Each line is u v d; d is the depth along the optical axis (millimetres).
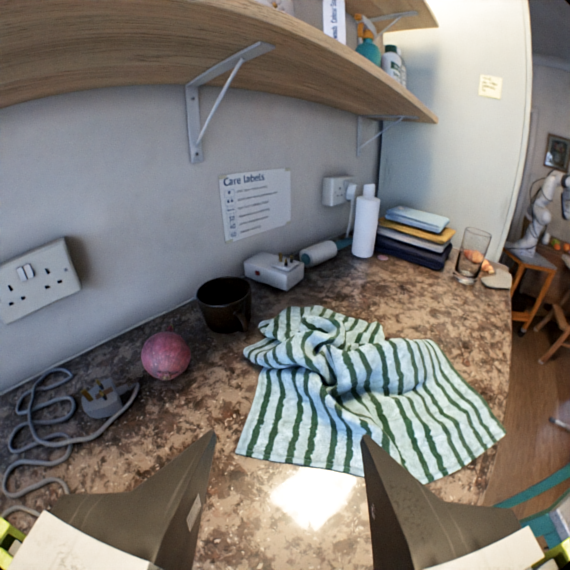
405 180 826
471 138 584
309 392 272
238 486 200
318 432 253
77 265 315
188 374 335
